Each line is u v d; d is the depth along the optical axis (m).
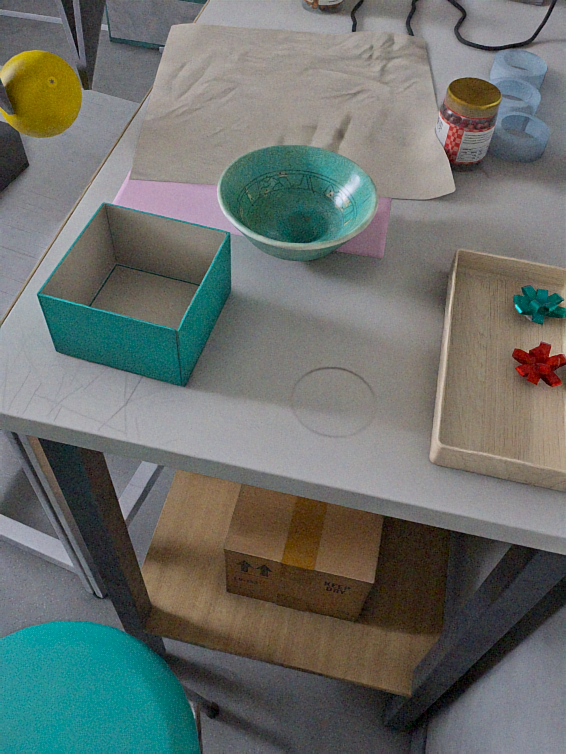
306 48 0.967
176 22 2.572
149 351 0.574
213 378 0.611
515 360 0.636
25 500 1.506
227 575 1.072
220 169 0.790
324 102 0.886
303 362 0.627
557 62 0.984
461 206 0.773
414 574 1.169
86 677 0.716
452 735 1.002
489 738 0.826
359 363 0.630
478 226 0.754
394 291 0.687
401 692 1.053
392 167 0.808
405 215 0.759
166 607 1.115
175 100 0.872
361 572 0.979
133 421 0.580
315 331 0.650
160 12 2.555
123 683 0.715
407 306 0.676
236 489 1.250
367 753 1.238
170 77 0.905
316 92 0.899
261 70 0.926
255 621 1.108
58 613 1.362
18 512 1.488
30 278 0.675
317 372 0.621
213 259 0.645
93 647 0.736
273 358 0.628
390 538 1.206
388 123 0.864
